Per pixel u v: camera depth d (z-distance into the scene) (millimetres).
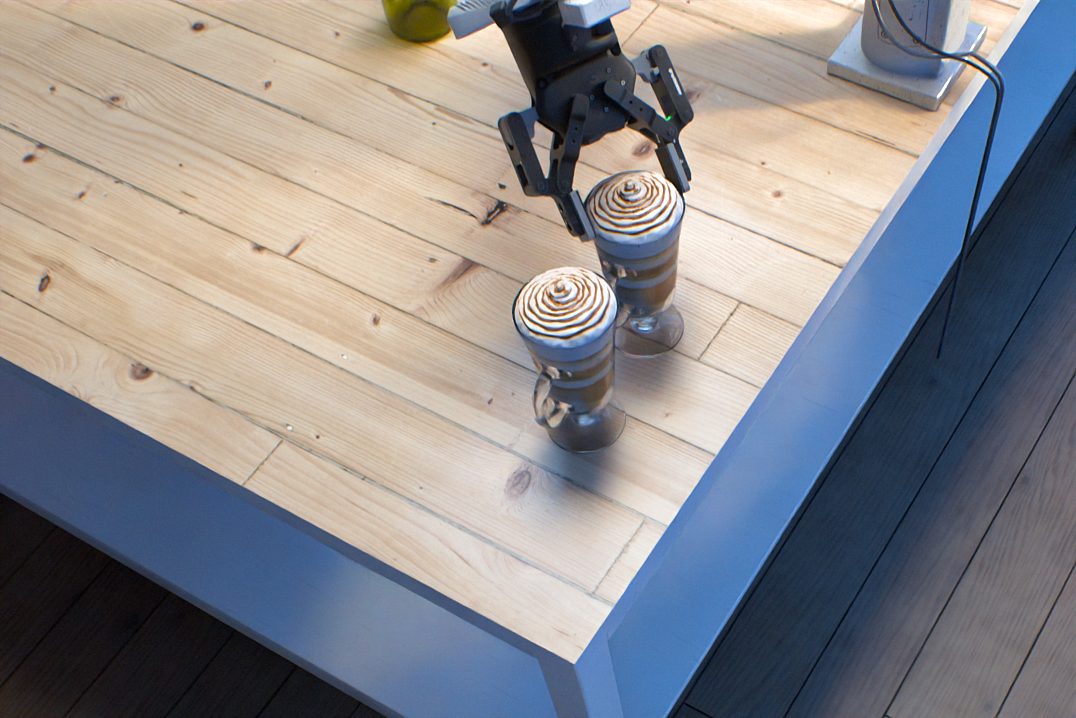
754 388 1022
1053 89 1912
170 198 1153
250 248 1119
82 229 1141
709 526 1587
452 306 1077
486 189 1138
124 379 1058
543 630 931
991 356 1974
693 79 1190
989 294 2031
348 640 1538
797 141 1146
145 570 1616
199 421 1034
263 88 1215
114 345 1076
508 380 1037
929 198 1821
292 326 1075
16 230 1145
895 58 1143
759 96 1175
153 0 1285
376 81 1211
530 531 970
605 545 961
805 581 1808
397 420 1024
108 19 1275
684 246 1095
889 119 1154
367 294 1088
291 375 1051
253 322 1080
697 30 1221
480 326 1065
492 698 1494
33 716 1771
